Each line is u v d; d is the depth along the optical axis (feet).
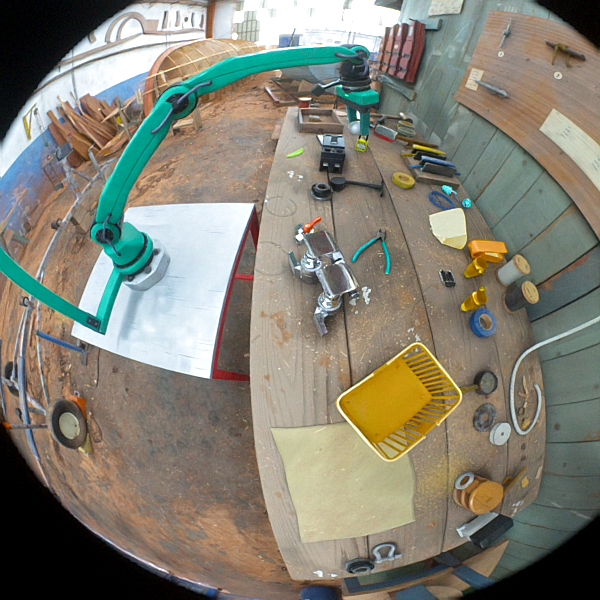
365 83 1.050
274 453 0.940
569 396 1.018
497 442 0.995
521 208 1.709
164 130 0.778
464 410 1.161
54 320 2.876
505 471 0.886
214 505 2.057
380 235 1.729
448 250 1.800
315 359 1.247
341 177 1.968
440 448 1.025
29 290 0.408
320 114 2.932
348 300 1.456
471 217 2.111
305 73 8.068
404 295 1.527
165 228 1.971
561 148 0.966
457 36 1.302
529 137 1.270
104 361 2.987
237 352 3.745
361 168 2.232
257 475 2.644
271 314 1.343
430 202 2.101
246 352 3.773
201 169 6.175
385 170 2.280
